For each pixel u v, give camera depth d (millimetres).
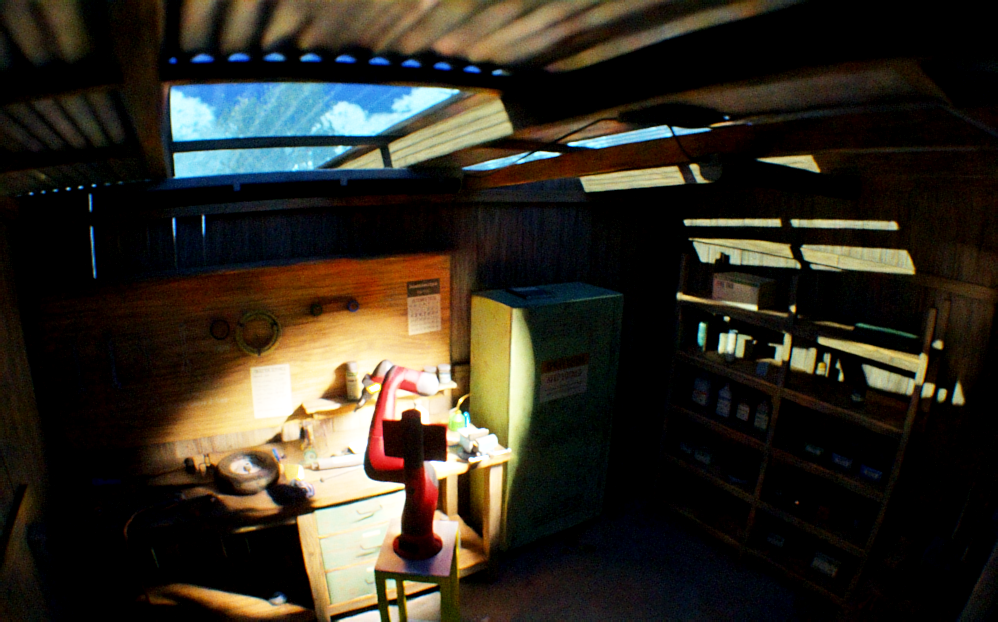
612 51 1075
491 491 2918
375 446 2194
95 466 2319
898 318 2541
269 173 1592
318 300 2830
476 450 2751
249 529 2251
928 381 2313
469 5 821
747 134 1597
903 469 2434
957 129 989
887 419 2296
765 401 3058
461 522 3386
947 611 1453
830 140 1344
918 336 2431
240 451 2540
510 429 3060
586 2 807
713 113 1642
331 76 1037
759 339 3436
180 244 2405
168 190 1439
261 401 2763
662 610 2763
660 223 4018
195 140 1611
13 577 1241
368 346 3030
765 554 2942
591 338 3235
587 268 3748
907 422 2134
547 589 3011
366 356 3035
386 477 2139
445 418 3282
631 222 3881
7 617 1074
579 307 3138
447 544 2189
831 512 2721
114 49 448
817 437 2862
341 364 2967
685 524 3610
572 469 3391
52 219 1987
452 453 2854
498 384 3101
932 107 1195
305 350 2844
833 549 2653
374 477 2149
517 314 2924
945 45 452
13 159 1267
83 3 545
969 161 1492
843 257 2793
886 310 2607
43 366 2073
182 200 1468
